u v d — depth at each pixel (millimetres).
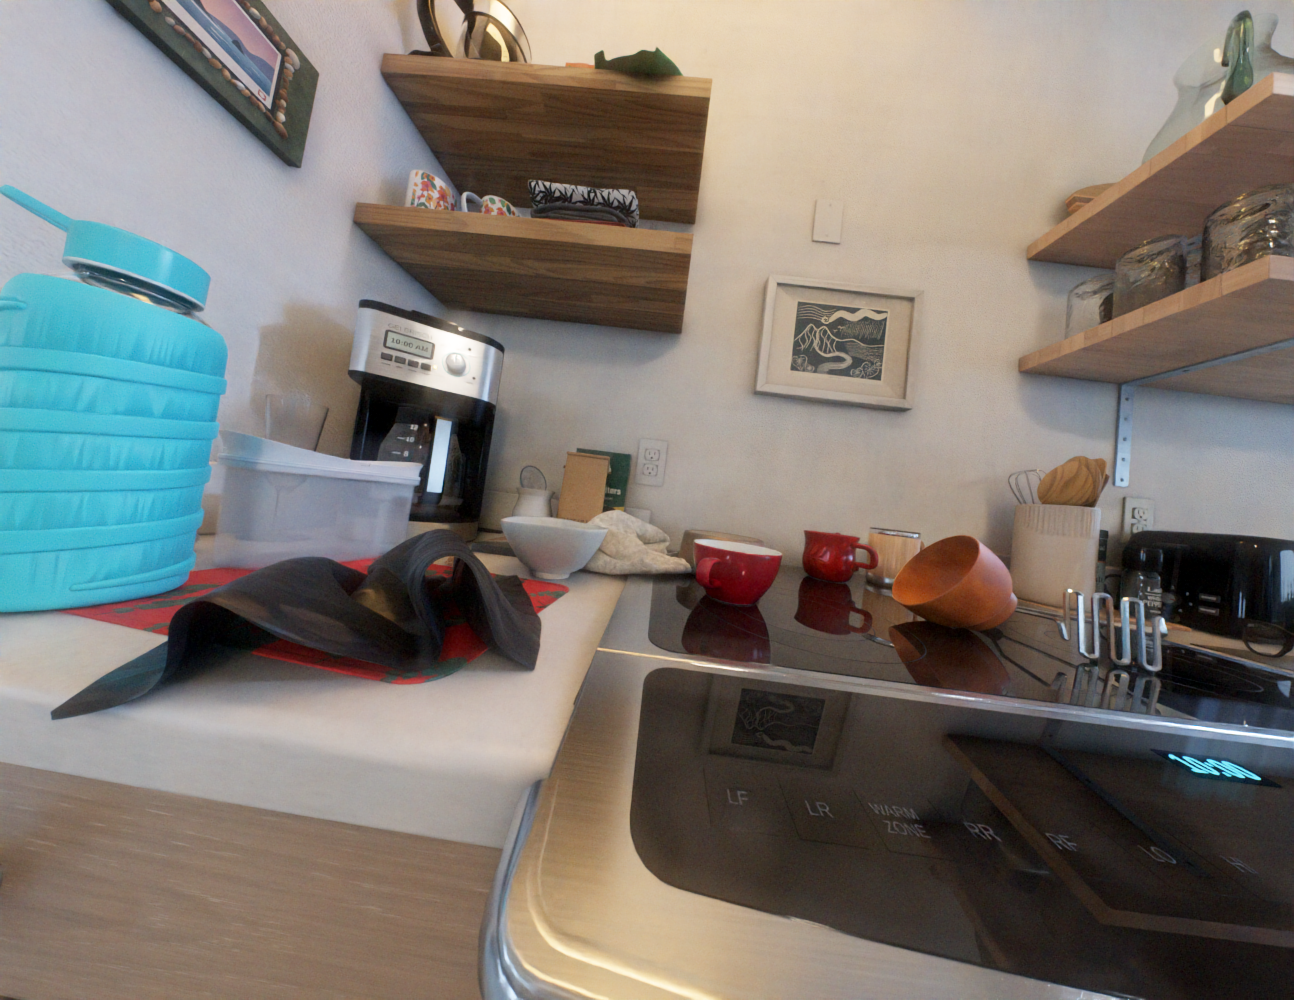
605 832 105
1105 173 774
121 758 132
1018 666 269
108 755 132
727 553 335
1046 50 791
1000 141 784
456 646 209
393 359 462
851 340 753
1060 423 752
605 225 540
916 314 744
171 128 351
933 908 94
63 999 148
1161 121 776
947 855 109
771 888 95
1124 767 158
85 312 188
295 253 479
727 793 123
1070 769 153
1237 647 486
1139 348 619
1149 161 570
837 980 78
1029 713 195
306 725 135
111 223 322
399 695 158
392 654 178
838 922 89
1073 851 115
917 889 98
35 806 152
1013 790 138
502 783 127
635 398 782
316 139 486
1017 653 302
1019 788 139
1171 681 275
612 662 198
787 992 75
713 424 774
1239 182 556
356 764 129
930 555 423
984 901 97
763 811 117
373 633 180
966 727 175
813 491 761
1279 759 176
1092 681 254
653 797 118
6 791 153
